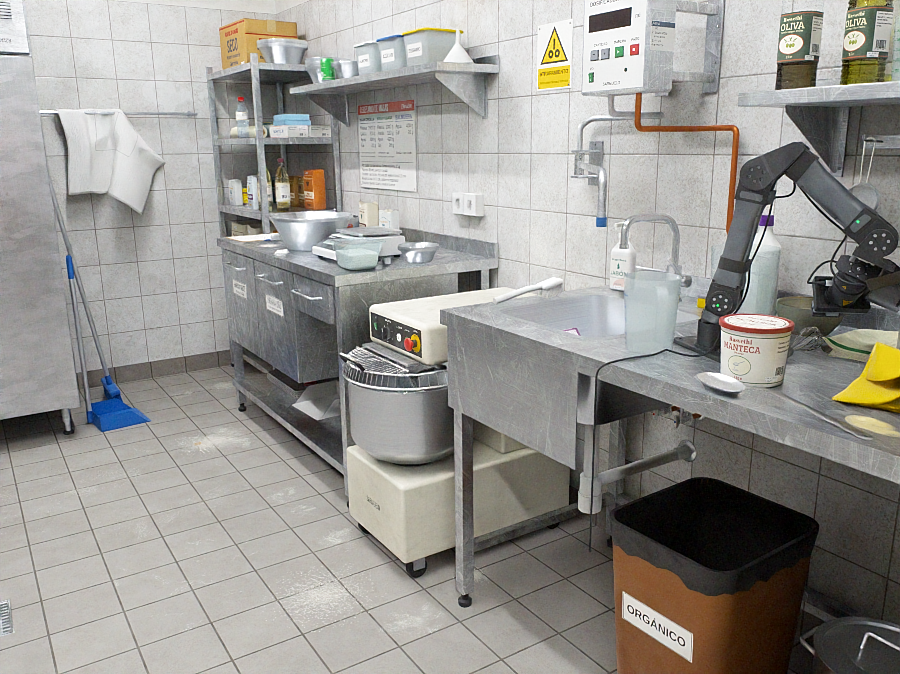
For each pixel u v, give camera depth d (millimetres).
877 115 1710
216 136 4424
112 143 4130
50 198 3321
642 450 2481
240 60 4086
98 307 4306
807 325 1713
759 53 1931
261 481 3122
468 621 2190
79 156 3997
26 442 3566
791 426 1210
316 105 4222
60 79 3983
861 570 1899
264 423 3776
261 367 4261
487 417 1952
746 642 1578
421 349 2272
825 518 1962
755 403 1297
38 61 3913
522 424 1828
